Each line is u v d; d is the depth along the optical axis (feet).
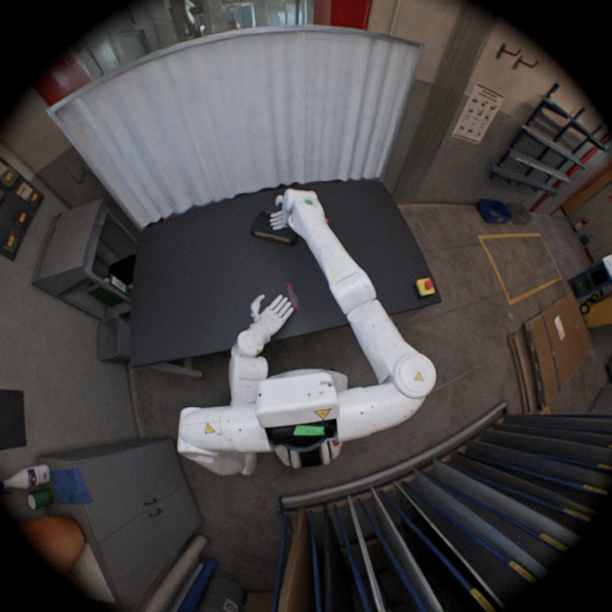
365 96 2.154
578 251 7.665
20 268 1.824
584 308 5.789
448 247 6.667
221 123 2.271
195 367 5.430
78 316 3.557
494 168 4.819
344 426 1.223
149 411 4.991
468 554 1.604
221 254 3.343
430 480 3.439
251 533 3.995
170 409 5.056
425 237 6.743
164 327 2.985
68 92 1.142
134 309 3.064
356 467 4.714
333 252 1.936
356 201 3.704
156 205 3.250
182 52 1.060
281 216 2.958
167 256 3.351
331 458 3.900
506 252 6.822
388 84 1.903
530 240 7.260
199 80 1.477
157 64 1.076
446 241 6.744
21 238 1.777
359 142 3.064
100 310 4.508
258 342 2.221
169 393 5.188
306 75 1.765
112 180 2.291
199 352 2.891
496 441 3.800
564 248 7.507
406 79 1.779
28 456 1.289
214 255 3.339
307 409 1.047
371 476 4.474
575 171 4.205
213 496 4.346
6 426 1.131
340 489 4.339
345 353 5.598
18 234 1.698
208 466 1.418
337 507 4.340
